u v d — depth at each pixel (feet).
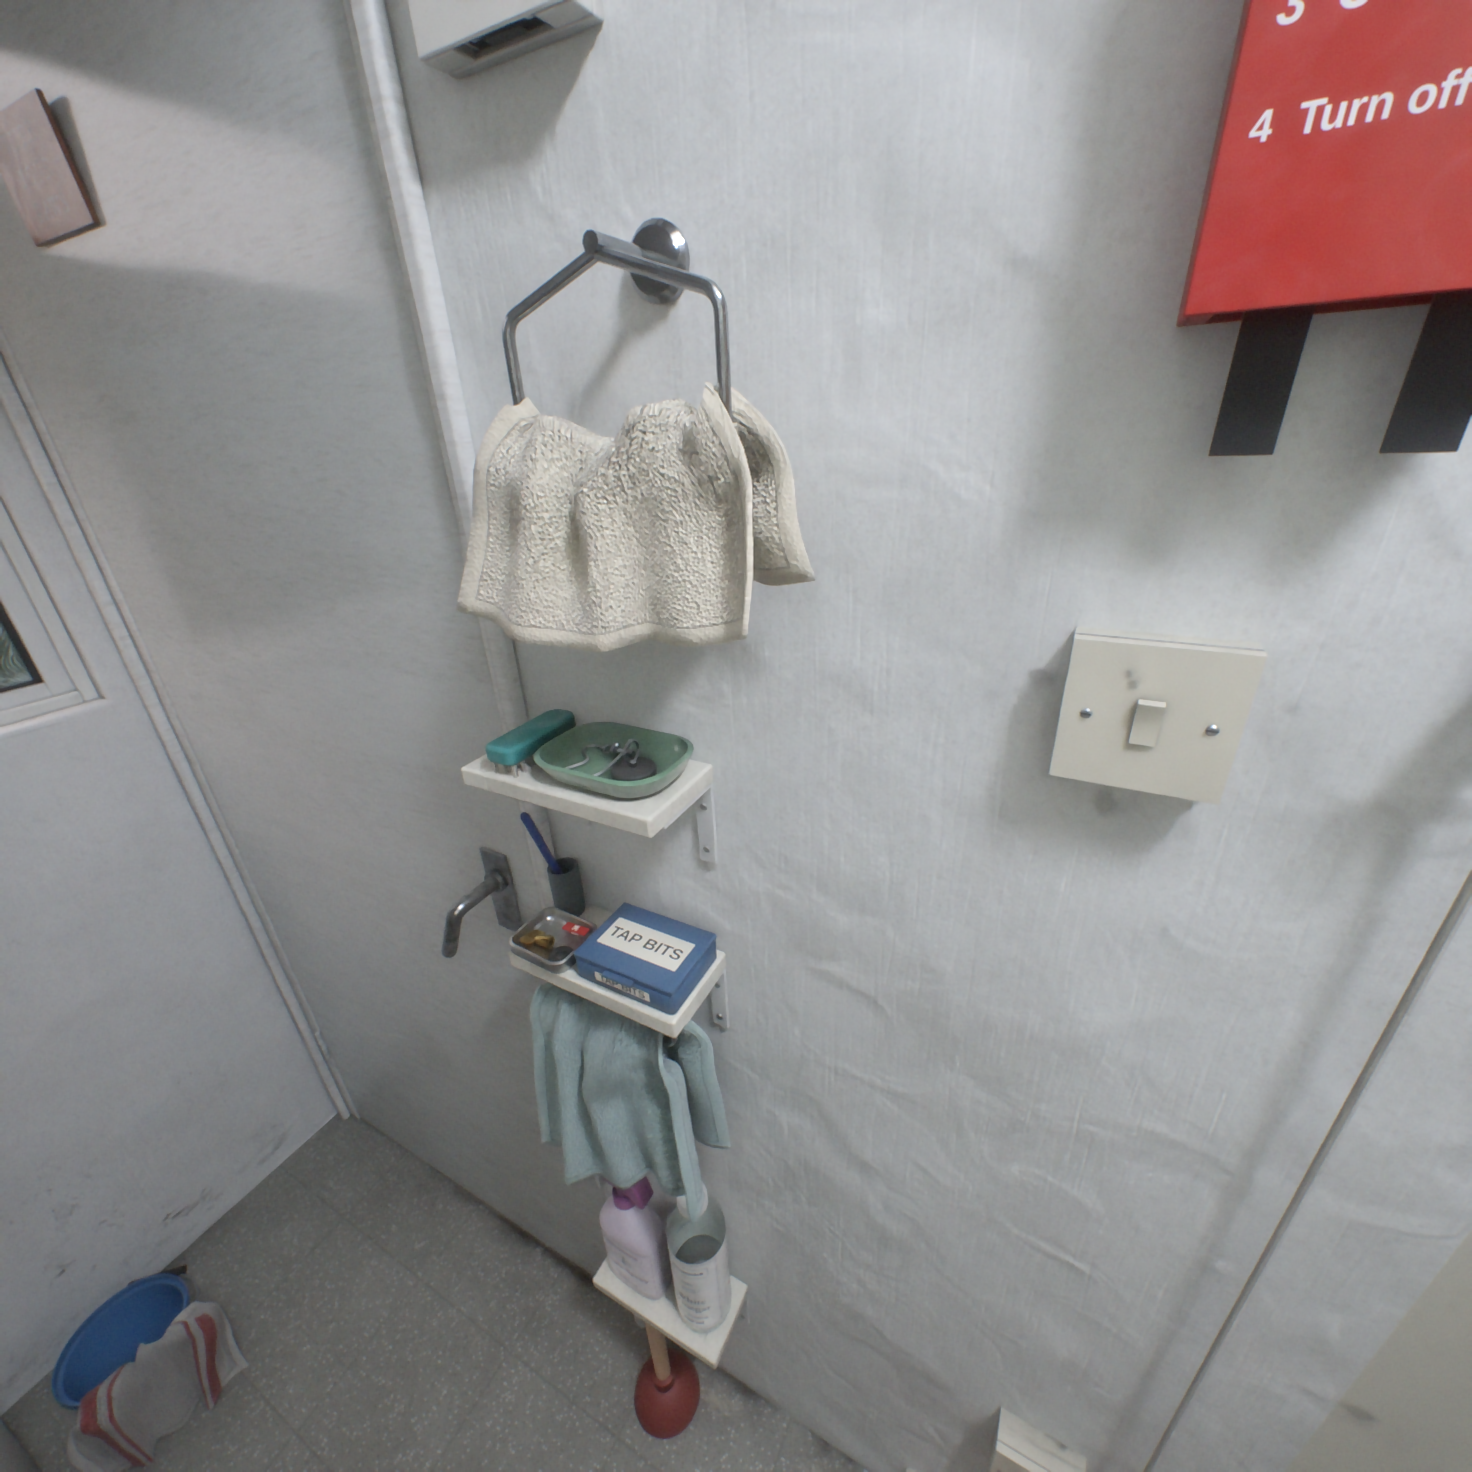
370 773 2.741
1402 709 1.060
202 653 3.031
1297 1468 1.922
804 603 1.484
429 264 1.549
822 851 1.750
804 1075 2.170
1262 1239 1.587
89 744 3.336
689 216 1.270
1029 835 1.452
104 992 3.565
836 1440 3.193
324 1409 3.439
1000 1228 2.017
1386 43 0.720
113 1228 3.788
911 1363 2.579
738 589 1.262
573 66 1.261
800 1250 2.633
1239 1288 1.679
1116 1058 1.577
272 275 1.864
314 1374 3.570
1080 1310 1.994
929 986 1.763
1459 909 1.059
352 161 1.587
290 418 2.075
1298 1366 1.689
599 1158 2.396
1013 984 1.632
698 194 1.247
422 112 1.444
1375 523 0.987
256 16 1.552
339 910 3.485
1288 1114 1.428
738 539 1.258
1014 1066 1.735
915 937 1.718
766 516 1.308
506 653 1.962
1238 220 0.825
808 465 1.355
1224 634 1.133
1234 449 0.966
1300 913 1.254
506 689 2.008
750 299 1.279
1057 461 1.147
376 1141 4.741
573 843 2.258
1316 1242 1.521
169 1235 4.059
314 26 1.491
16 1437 3.392
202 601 2.831
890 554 1.349
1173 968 1.418
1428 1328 1.546
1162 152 0.937
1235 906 1.306
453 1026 3.388
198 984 3.968
